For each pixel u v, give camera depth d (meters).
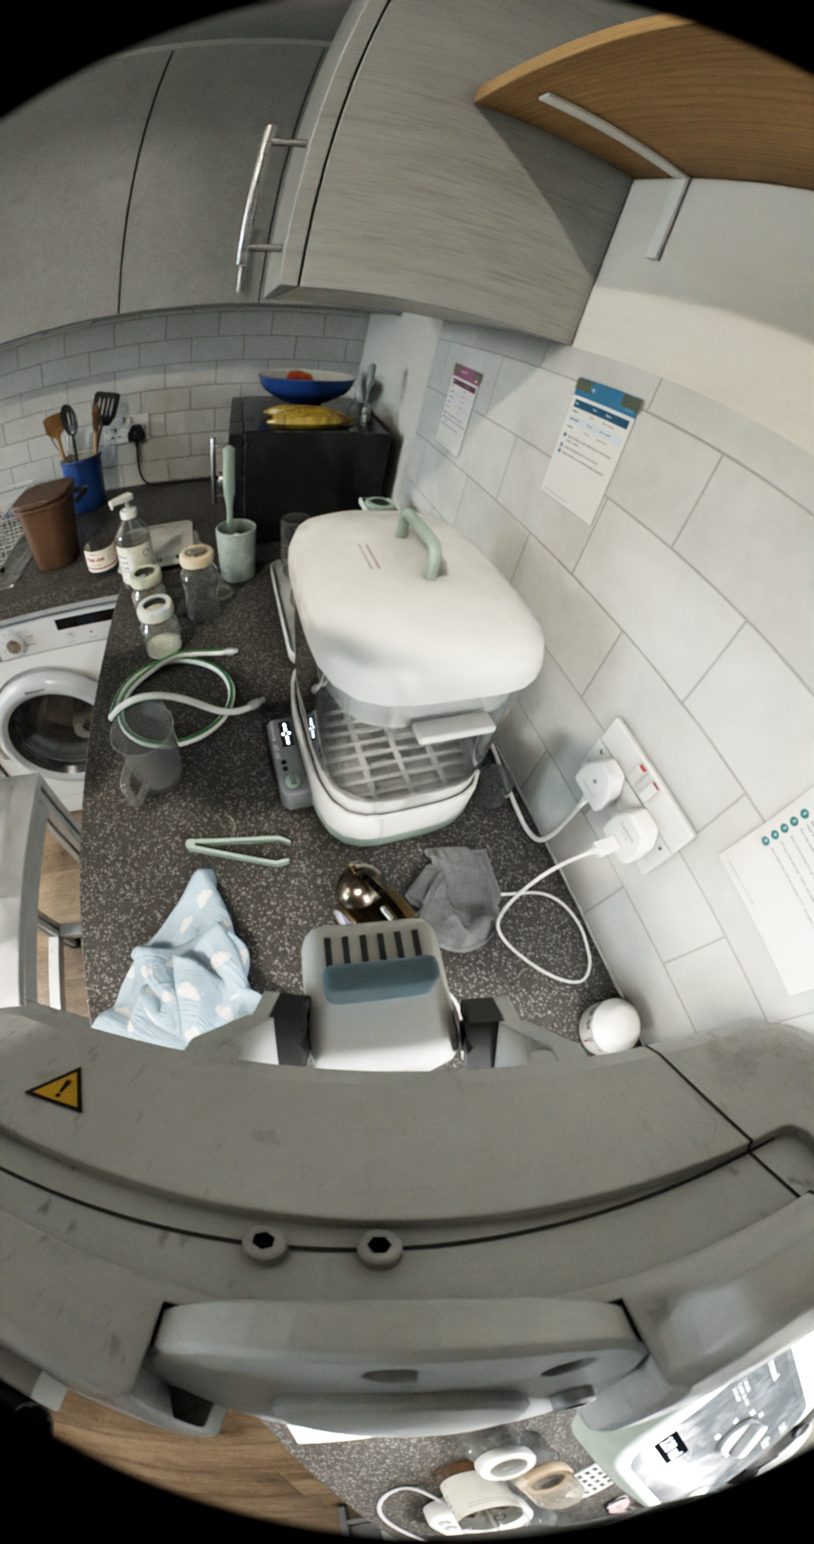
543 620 0.533
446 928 0.487
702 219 0.159
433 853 0.541
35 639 0.766
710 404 0.256
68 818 0.618
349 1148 0.054
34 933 0.435
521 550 0.543
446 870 0.535
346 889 0.378
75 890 1.139
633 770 0.430
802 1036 0.070
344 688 0.330
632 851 0.410
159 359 0.752
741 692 0.311
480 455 0.575
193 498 1.005
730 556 0.291
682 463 0.303
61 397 0.683
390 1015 0.118
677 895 0.403
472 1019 0.112
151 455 0.973
